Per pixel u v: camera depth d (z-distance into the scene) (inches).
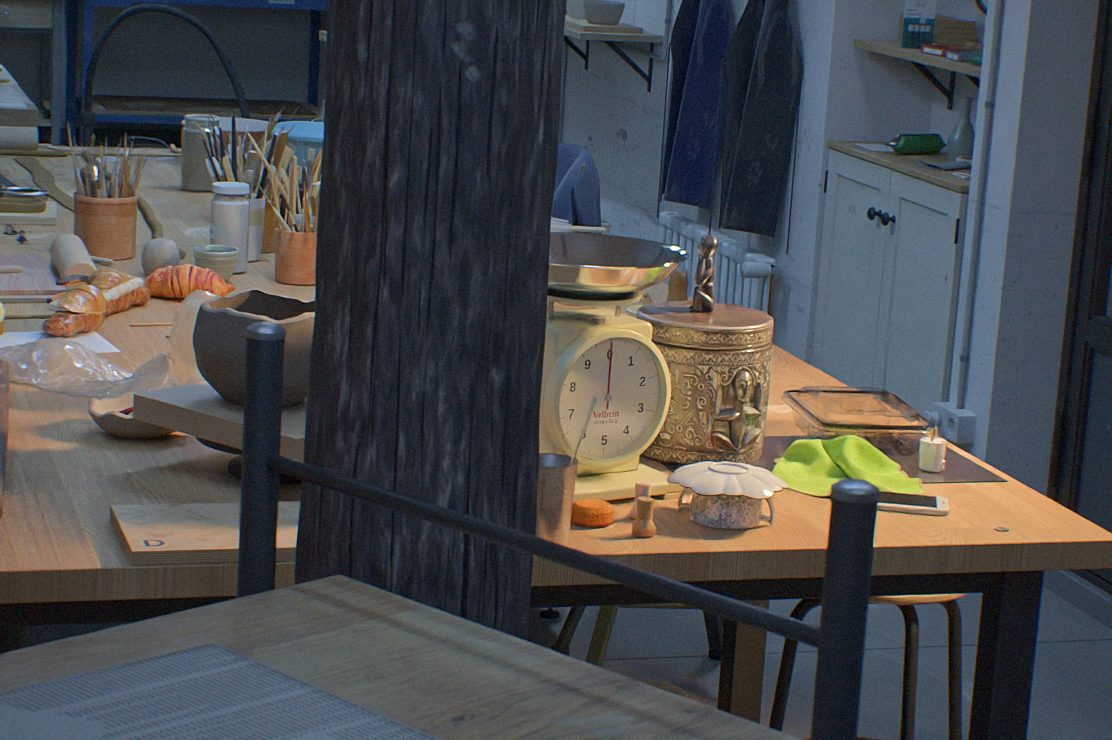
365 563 69.61
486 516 69.96
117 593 115.45
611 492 130.73
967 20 260.72
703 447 139.38
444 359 68.39
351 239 68.52
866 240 256.42
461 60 66.78
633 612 217.21
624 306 186.29
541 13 67.92
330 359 69.70
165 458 134.89
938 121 267.20
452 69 66.77
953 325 238.22
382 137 67.34
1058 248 228.42
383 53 66.99
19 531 119.88
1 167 236.02
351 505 69.47
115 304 171.34
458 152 67.25
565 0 69.34
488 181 67.65
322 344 70.02
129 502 125.99
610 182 333.04
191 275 177.43
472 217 67.72
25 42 481.24
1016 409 230.75
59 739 53.88
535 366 70.56
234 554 116.86
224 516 121.93
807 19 269.79
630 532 126.18
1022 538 129.59
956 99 263.15
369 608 64.10
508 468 70.21
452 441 68.86
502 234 68.31
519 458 70.63
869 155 254.36
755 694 171.73
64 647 59.75
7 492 126.44
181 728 54.95
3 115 288.28
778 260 277.73
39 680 57.42
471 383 68.65
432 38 66.51
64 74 484.67
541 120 68.81
